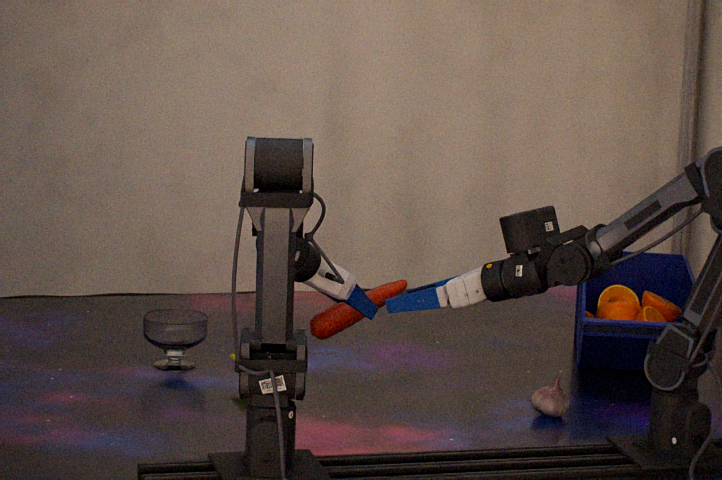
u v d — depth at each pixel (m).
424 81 3.824
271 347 2.779
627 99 3.928
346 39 3.778
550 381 3.330
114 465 2.849
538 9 3.853
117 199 3.742
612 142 3.935
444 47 3.822
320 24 3.751
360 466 2.822
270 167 2.647
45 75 3.658
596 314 3.417
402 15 3.781
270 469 2.729
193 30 3.696
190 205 3.762
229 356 3.401
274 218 2.640
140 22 3.678
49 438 2.951
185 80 3.713
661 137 3.967
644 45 3.916
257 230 2.648
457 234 3.898
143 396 3.167
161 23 3.684
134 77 3.698
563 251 2.935
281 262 2.664
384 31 3.783
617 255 2.924
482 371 3.372
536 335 3.602
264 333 2.709
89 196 3.720
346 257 3.870
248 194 2.630
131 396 3.164
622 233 2.891
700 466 2.865
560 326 3.668
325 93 3.780
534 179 3.923
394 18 3.780
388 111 3.814
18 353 3.369
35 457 2.867
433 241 3.897
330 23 3.757
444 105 3.846
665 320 3.463
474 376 3.342
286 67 3.757
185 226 3.769
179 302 3.731
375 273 3.878
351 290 3.060
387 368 3.368
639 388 3.308
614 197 3.960
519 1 3.841
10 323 3.546
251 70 3.743
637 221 2.875
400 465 2.834
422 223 3.882
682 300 3.534
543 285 2.988
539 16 3.857
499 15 3.832
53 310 3.642
